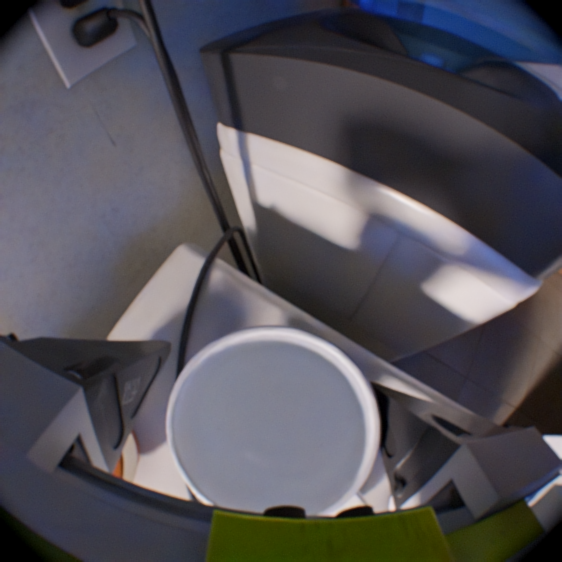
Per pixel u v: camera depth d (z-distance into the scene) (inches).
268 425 5.63
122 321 7.51
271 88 5.57
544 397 29.73
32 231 6.04
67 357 2.03
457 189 4.85
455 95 3.58
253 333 4.02
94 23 3.13
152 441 5.88
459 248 6.15
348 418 5.03
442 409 3.08
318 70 4.47
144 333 7.24
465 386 33.97
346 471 3.77
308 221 9.98
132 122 7.43
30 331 7.22
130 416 2.67
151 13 2.85
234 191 11.45
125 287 11.53
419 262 7.79
